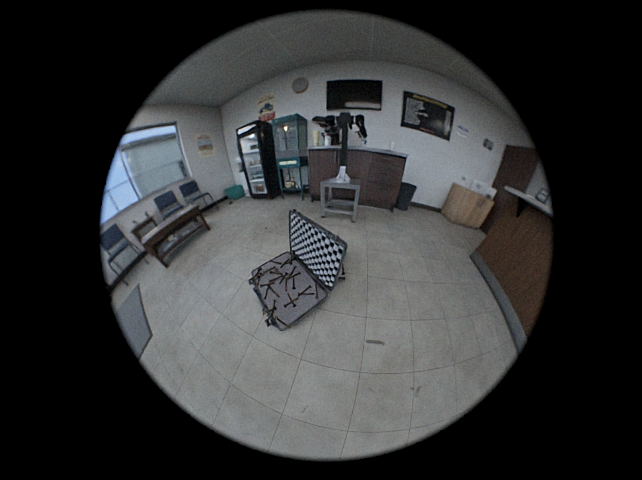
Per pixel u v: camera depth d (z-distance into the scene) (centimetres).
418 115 97.5
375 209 172.3
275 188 208.2
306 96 117.5
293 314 51.5
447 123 84.5
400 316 53.1
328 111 131.7
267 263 78.5
